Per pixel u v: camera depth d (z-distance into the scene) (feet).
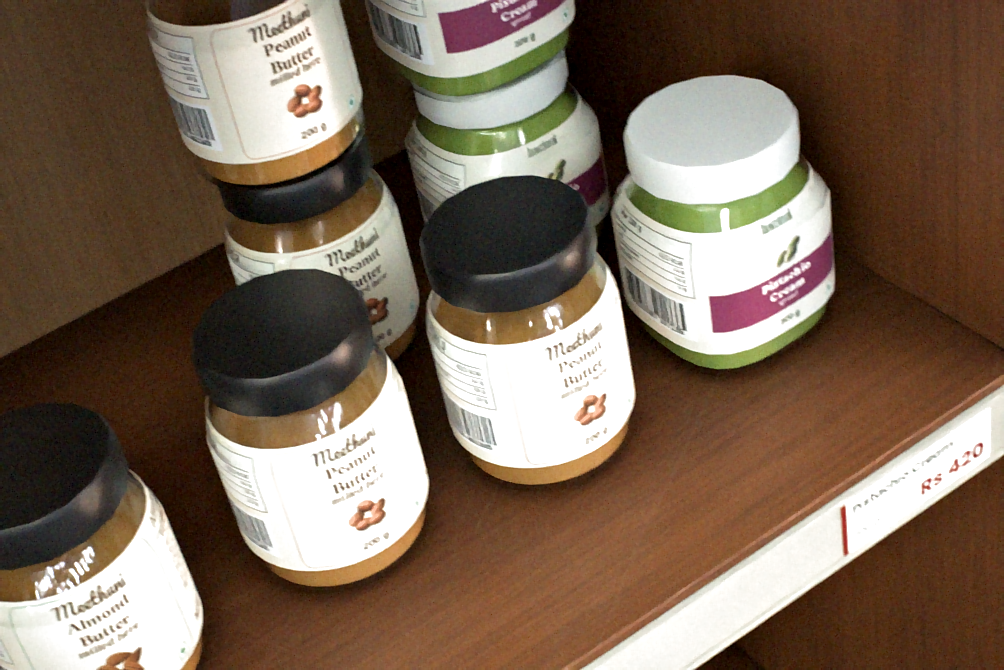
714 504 1.967
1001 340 2.083
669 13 2.378
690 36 2.359
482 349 1.905
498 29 2.112
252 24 1.919
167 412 2.285
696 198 1.995
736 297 2.043
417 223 2.528
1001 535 2.286
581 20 2.602
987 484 2.257
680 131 2.036
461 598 1.925
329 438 1.827
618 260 2.366
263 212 2.085
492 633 1.876
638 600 1.875
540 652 1.842
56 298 2.468
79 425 1.773
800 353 2.145
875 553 2.607
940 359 2.089
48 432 1.773
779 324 2.097
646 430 2.086
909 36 1.959
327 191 2.081
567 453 1.986
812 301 2.115
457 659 1.856
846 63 2.085
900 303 2.185
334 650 1.899
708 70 2.361
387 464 1.888
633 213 2.083
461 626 1.892
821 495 1.948
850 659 2.853
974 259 2.052
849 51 2.068
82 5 2.289
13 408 2.355
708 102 2.075
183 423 2.261
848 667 2.874
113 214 2.459
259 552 1.955
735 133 2.011
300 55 1.960
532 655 1.841
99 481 1.703
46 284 2.448
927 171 2.049
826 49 2.106
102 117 2.380
